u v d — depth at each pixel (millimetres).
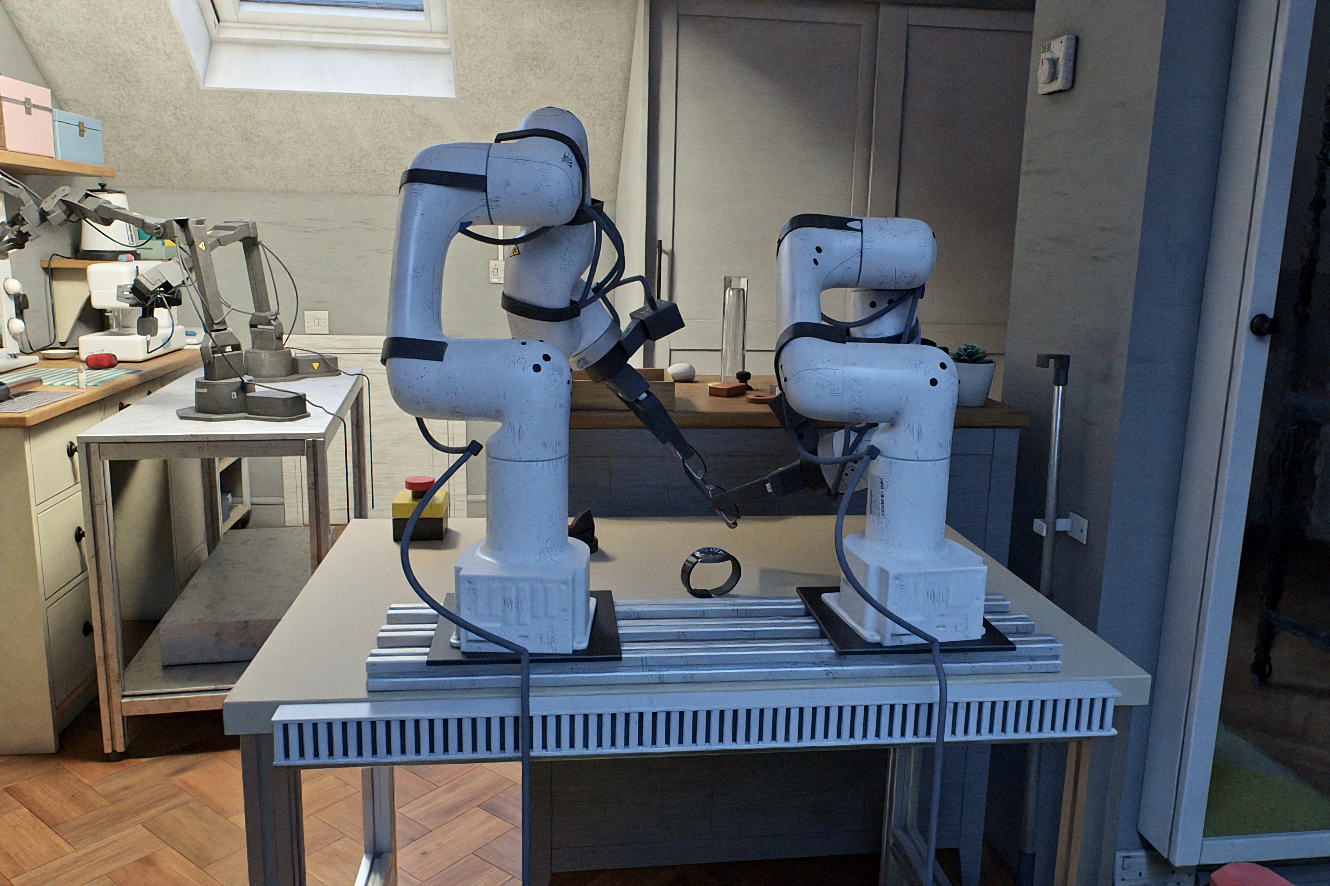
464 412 950
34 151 2683
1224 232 1476
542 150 982
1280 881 463
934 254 1124
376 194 3794
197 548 3195
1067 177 1698
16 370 2681
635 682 965
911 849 1585
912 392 981
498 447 952
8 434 2096
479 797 2105
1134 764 1669
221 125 3433
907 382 981
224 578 2634
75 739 2298
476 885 1822
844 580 1048
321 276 3825
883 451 1009
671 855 1759
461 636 939
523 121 1045
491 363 936
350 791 2115
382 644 990
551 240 1105
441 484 930
